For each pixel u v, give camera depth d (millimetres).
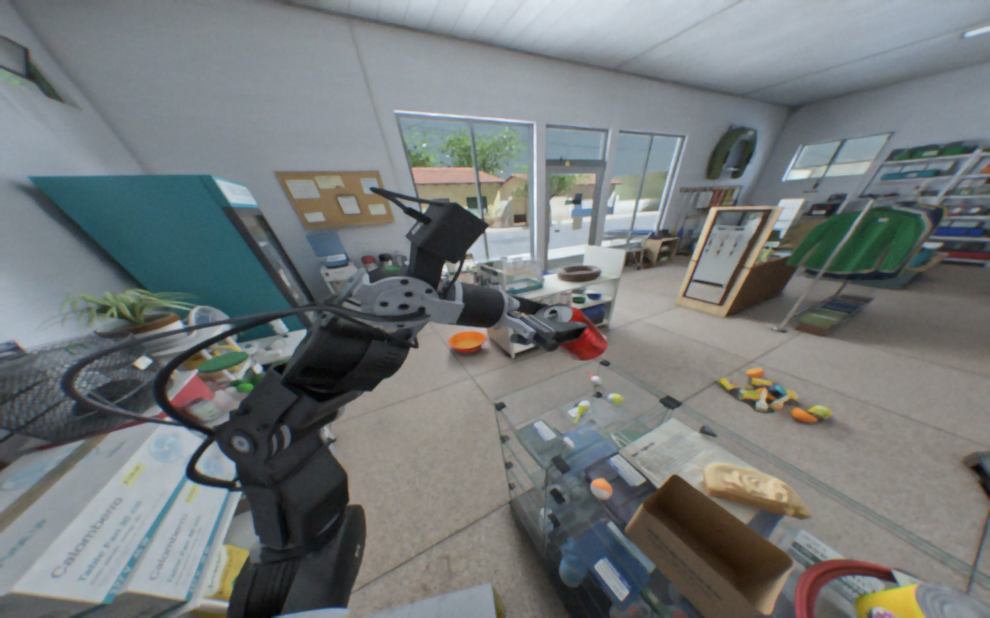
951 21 2547
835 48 2922
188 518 721
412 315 191
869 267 2103
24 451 806
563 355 2281
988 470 1116
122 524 589
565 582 837
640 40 2544
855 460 1274
